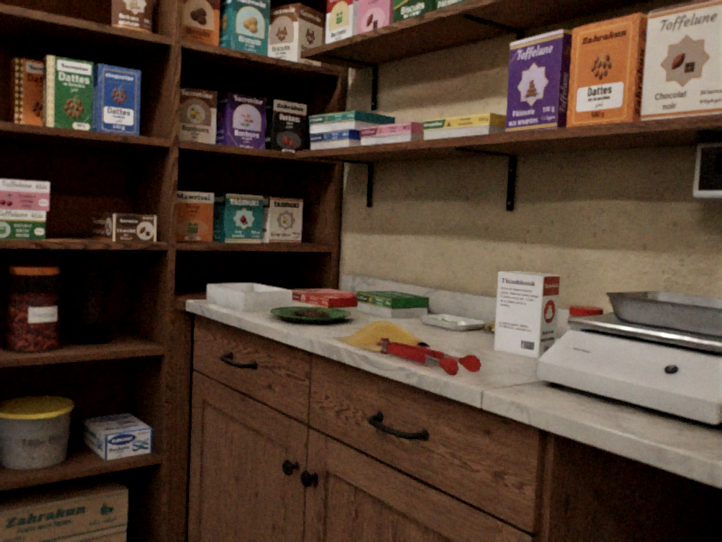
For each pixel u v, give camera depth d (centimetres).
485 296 182.4
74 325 217.2
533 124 148.8
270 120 229.2
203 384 197.9
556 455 104.4
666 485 123.6
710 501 133.5
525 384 115.2
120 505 203.1
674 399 96.2
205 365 196.7
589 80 138.0
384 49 199.2
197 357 201.0
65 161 211.5
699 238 139.2
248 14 219.1
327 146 209.1
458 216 192.8
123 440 203.5
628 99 130.9
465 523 116.0
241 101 220.3
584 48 138.9
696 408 93.8
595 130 132.4
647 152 148.0
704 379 96.3
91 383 221.8
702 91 120.1
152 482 212.9
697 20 120.6
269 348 167.7
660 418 98.2
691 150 140.4
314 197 244.1
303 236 250.0
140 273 219.9
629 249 151.5
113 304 223.7
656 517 122.5
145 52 208.3
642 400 100.0
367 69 225.0
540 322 137.7
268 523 170.4
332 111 234.9
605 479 112.4
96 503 199.1
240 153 212.6
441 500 120.6
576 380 108.9
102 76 191.7
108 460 200.9
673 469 84.8
